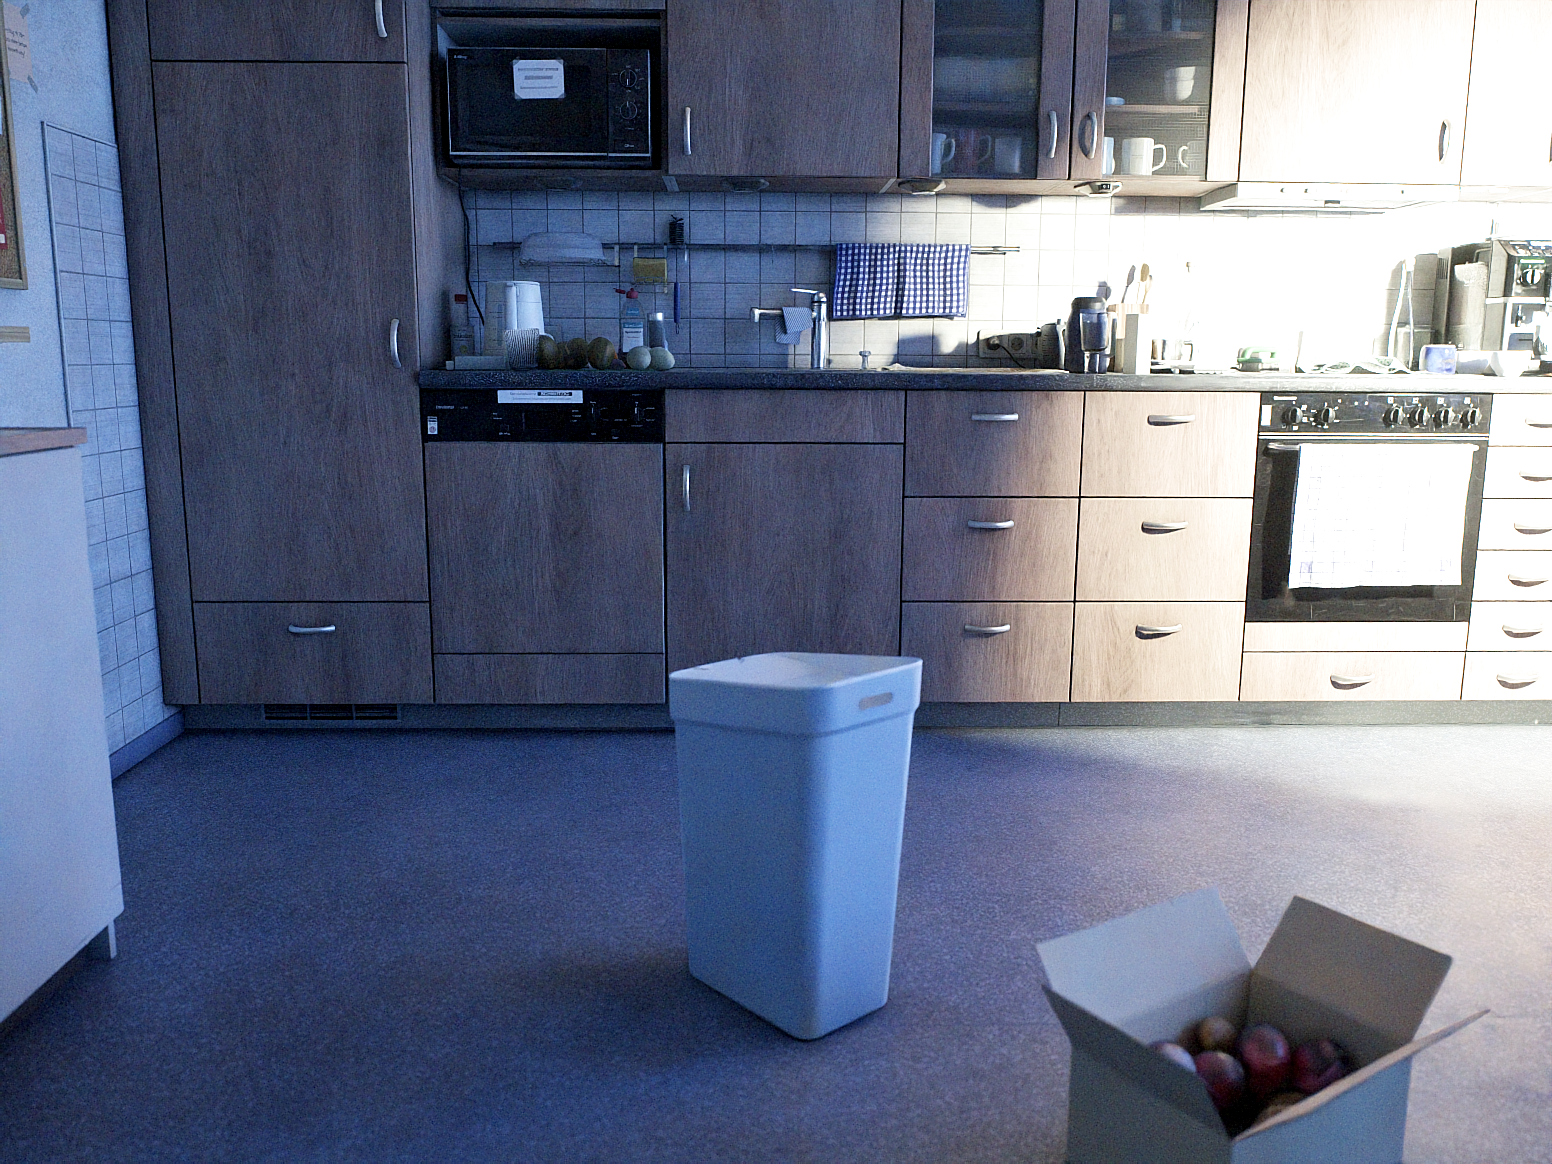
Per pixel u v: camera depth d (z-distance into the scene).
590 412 3.047
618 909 2.239
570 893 2.304
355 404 3.035
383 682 3.161
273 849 2.496
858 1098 1.673
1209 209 3.543
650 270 3.459
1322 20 3.171
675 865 2.433
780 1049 1.790
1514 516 3.171
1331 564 3.121
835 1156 1.551
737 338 3.597
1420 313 3.642
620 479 3.087
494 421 3.051
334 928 2.156
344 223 2.959
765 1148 1.566
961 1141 1.581
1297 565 3.126
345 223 2.959
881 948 1.872
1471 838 2.584
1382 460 3.076
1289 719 3.354
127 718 2.966
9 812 1.716
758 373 3.037
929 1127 1.610
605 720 3.298
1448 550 3.129
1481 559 3.188
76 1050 1.771
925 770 2.996
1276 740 3.241
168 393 3.017
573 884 2.343
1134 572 3.167
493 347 3.193
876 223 3.552
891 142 3.194
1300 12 3.166
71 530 1.879
